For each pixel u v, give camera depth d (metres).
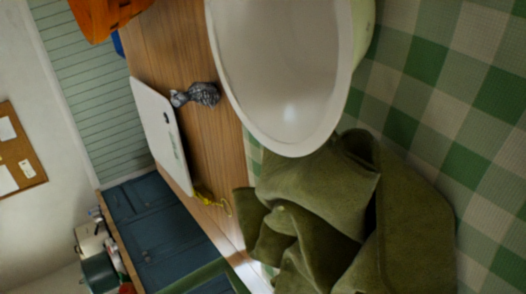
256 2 0.225
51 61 2.482
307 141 0.188
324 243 0.249
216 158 0.489
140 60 0.657
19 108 2.557
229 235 0.570
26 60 2.426
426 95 0.177
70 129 2.741
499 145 0.156
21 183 2.815
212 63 0.388
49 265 3.283
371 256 0.201
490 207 0.169
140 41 0.609
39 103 2.585
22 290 3.226
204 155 0.531
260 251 0.330
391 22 0.179
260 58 0.238
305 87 0.221
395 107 0.196
